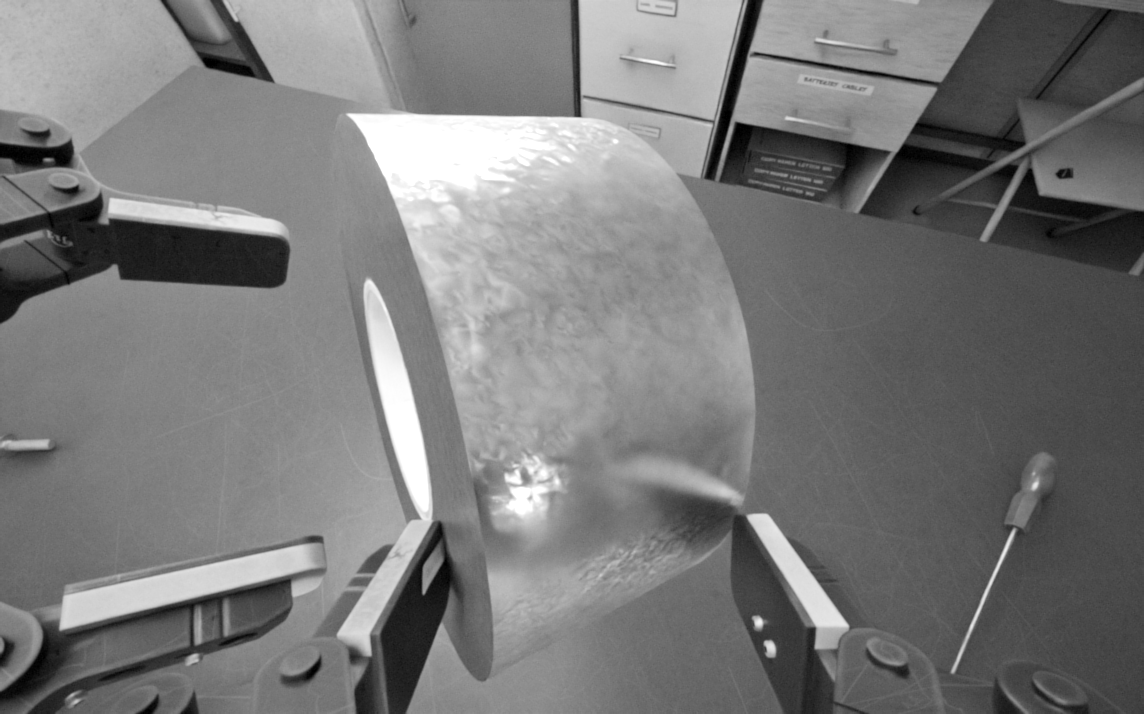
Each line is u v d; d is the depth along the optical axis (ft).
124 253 0.406
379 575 0.297
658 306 0.300
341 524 1.693
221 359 2.032
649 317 0.296
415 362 0.308
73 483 1.783
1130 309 2.067
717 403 0.319
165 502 1.742
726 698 1.428
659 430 0.297
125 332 2.108
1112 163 3.824
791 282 2.171
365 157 0.305
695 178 2.513
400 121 0.324
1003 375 1.926
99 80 4.607
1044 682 0.207
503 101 5.277
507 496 0.251
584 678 1.459
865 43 3.535
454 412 0.243
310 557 0.317
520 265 0.268
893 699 0.205
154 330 2.110
